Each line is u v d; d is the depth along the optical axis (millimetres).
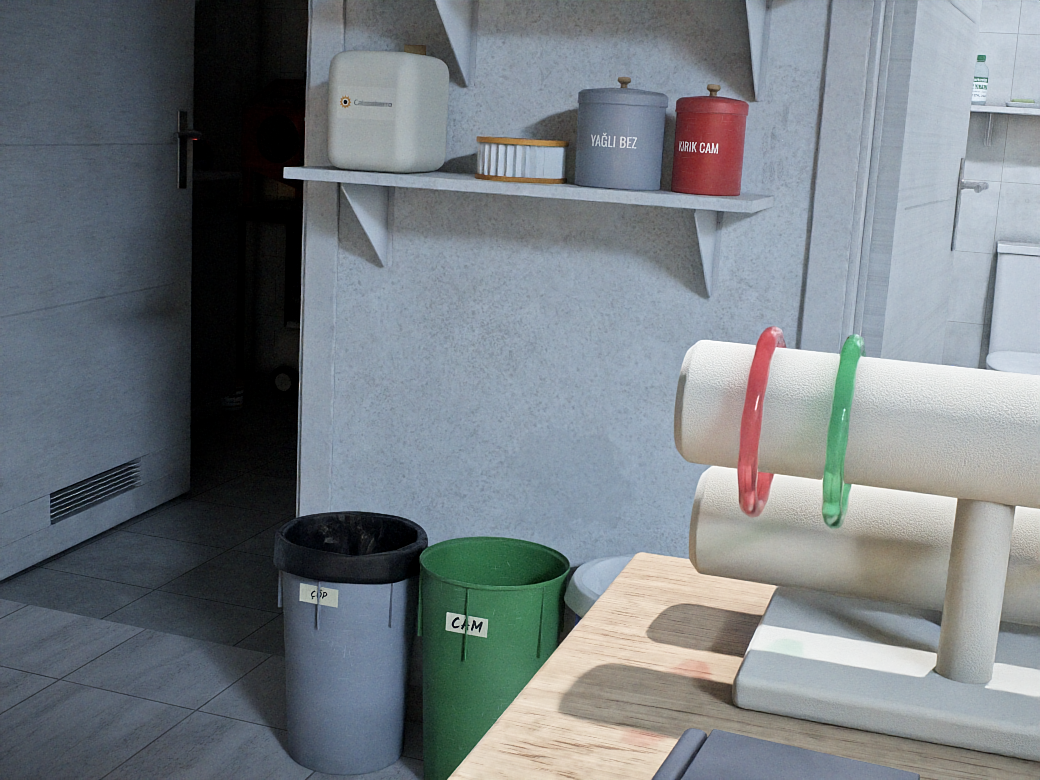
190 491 3866
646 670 542
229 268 4671
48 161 3051
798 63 2071
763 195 2092
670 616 604
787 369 507
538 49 2200
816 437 499
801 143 2090
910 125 2227
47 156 3045
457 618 2101
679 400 516
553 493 2326
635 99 1986
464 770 450
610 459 2282
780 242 2127
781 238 2125
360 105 2089
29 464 3107
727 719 501
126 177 3363
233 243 4677
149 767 2252
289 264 5421
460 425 2361
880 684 505
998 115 4524
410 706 2481
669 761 376
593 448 2288
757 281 2149
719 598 630
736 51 2098
